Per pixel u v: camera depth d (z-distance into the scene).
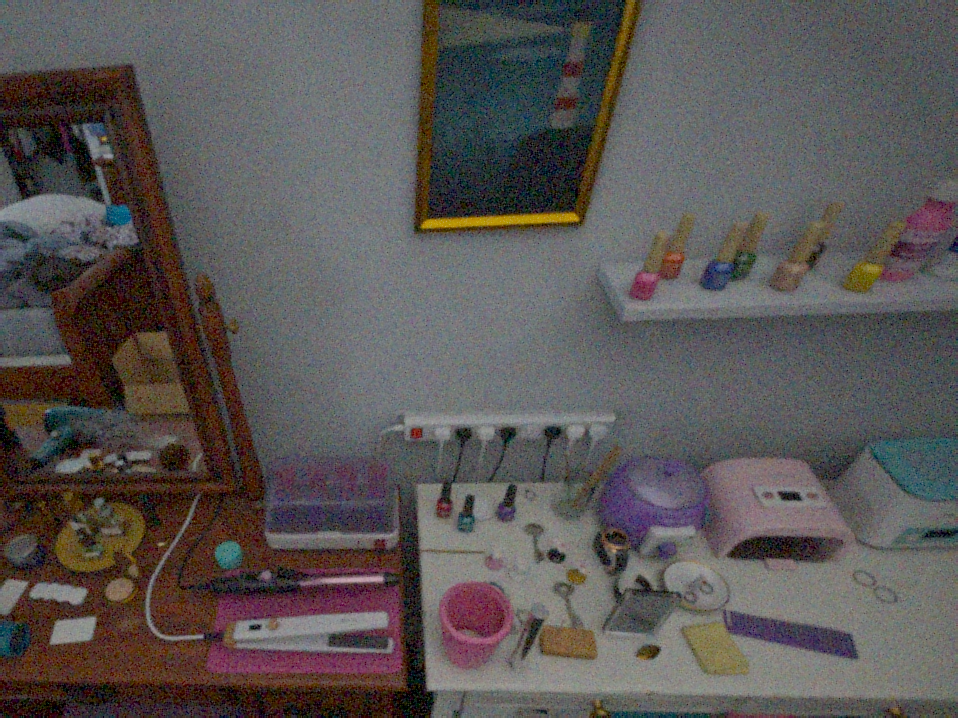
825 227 0.726
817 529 0.865
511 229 0.781
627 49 0.625
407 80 0.667
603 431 1.002
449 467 1.159
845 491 0.952
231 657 0.877
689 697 0.841
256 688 0.894
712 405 1.007
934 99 0.656
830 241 0.783
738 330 0.893
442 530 1.020
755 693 0.790
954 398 0.970
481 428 1.025
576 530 1.000
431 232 0.788
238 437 0.945
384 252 0.825
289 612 0.923
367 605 0.923
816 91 0.656
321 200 0.775
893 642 0.824
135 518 1.074
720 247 0.796
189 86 0.683
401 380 0.998
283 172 0.750
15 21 0.644
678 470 0.886
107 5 0.629
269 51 0.653
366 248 0.822
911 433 1.032
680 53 0.636
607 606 0.895
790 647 0.829
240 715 1.144
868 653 0.816
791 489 0.911
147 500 1.019
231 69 0.668
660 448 1.091
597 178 0.737
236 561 0.984
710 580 0.905
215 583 0.925
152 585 0.981
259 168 0.748
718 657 0.818
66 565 1.008
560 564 0.954
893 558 0.918
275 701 0.935
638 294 0.738
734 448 1.081
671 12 0.610
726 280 0.735
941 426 1.017
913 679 0.786
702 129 0.690
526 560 0.964
